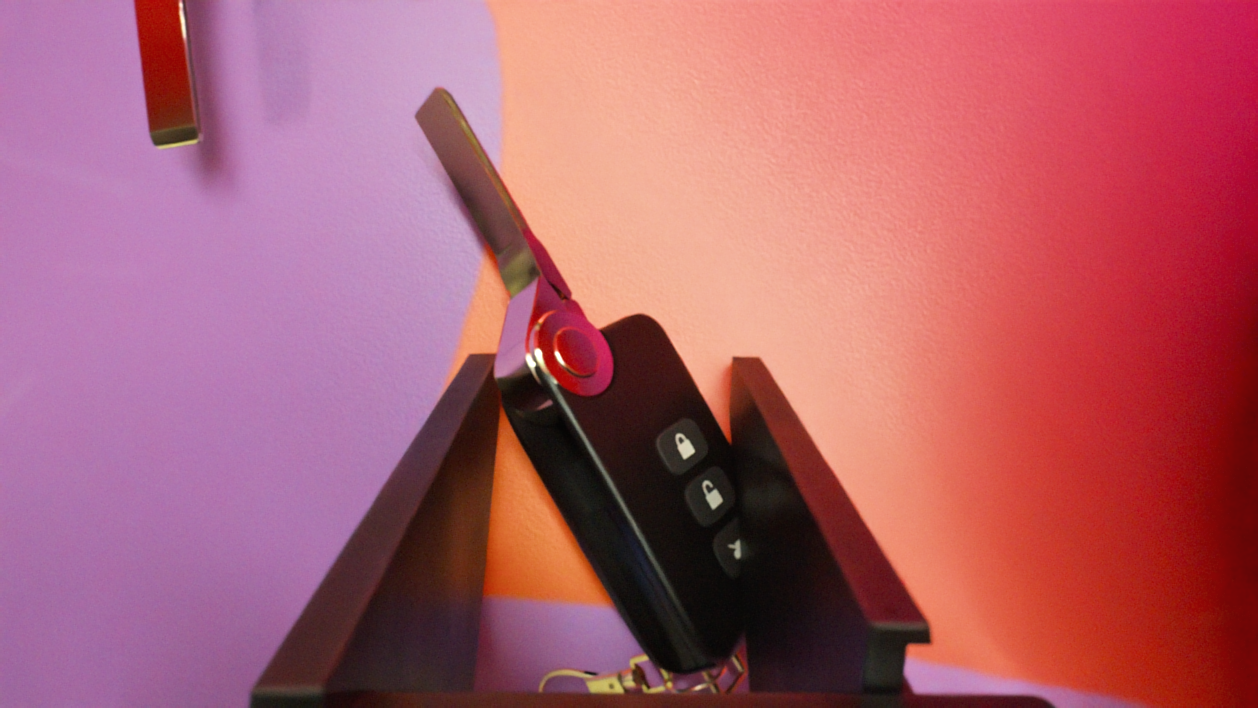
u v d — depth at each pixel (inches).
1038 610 5.20
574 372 4.39
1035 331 5.33
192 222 5.55
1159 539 5.21
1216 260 5.33
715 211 5.45
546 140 5.52
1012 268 5.37
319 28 5.63
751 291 5.40
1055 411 5.29
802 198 5.44
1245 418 5.25
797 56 5.52
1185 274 5.33
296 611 5.33
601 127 5.52
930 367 5.33
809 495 3.15
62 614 5.37
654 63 5.54
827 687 2.77
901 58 5.50
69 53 5.67
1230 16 5.45
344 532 5.36
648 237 5.45
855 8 5.53
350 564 2.60
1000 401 5.30
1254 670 5.13
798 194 5.45
